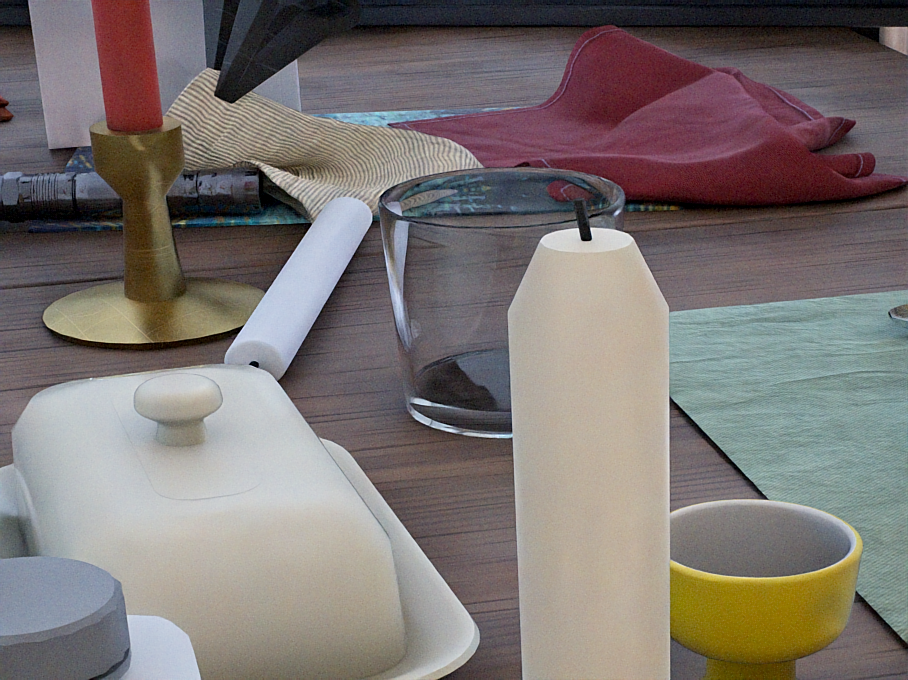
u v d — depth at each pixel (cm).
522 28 141.2
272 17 97.2
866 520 65.0
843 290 86.7
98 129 82.8
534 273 28.8
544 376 28.9
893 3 136.8
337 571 54.4
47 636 37.1
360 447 72.6
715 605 50.2
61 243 97.3
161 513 54.7
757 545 54.2
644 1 139.9
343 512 55.1
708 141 103.9
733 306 84.9
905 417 72.8
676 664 57.2
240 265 93.2
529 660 31.4
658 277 89.3
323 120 100.8
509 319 29.3
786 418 73.1
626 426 29.1
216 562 53.8
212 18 99.6
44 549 58.2
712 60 129.6
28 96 127.0
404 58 133.5
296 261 86.9
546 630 30.8
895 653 57.3
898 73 124.3
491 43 136.9
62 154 113.1
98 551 53.8
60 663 37.4
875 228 94.8
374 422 74.7
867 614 59.5
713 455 70.8
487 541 65.0
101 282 91.4
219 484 56.5
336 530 54.6
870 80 122.8
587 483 29.4
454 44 137.0
